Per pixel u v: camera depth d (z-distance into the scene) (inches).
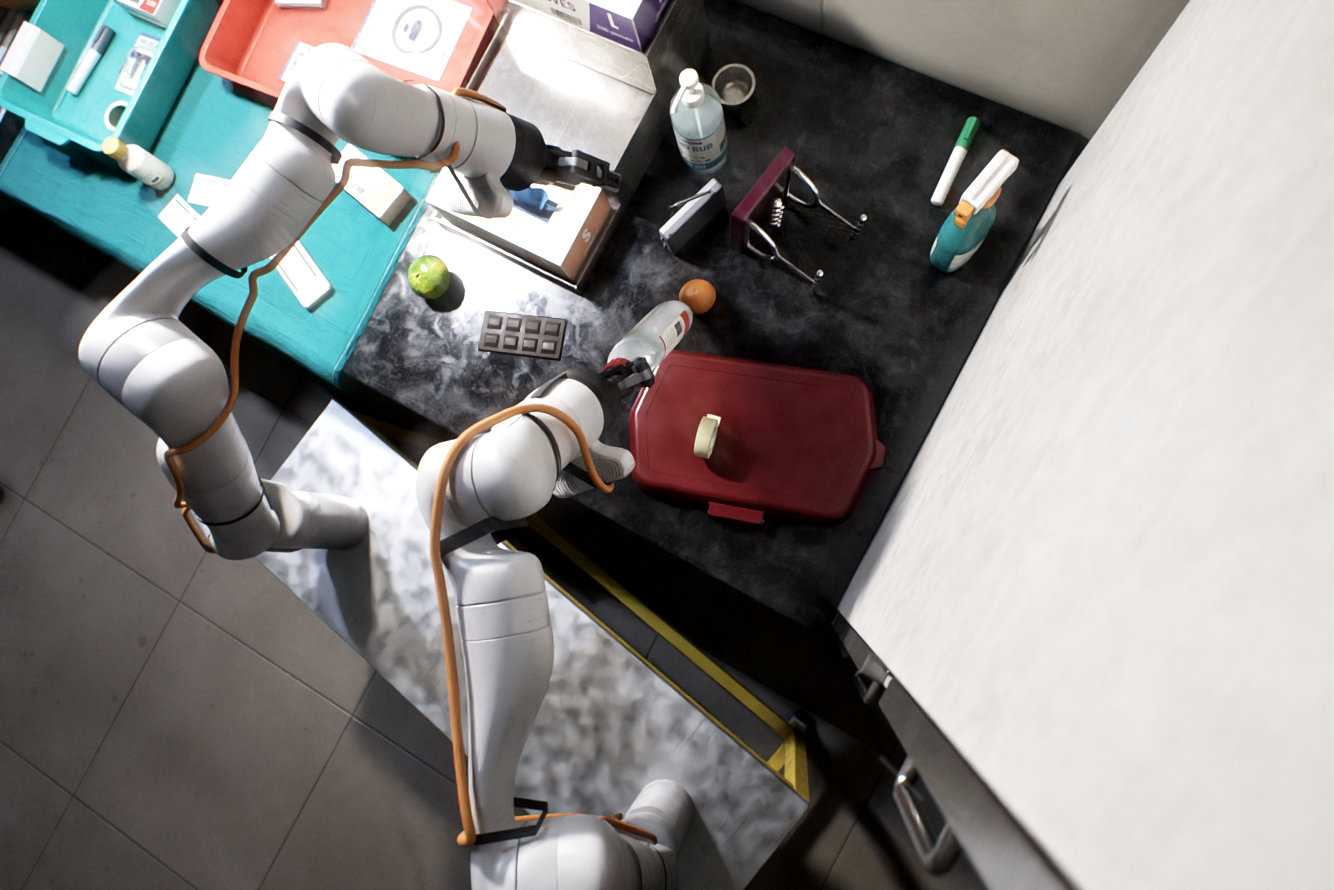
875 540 41.39
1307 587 5.78
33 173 55.39
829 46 46.61
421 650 53.79
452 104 31.04
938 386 43.37
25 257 95.51
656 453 44.47
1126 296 15.62
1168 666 7.08
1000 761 9.73
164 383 28.50
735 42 47.66
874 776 72.57
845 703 73.71
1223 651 6.38
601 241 46.69
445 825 78.94
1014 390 22.90
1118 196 22.57
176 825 83.91
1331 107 10.15
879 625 24.97
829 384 43.43
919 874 70.99
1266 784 5.16
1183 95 20.74
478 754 23.38
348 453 56.37
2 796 87.87
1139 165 21.81
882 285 44.52
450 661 23.59
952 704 12.92
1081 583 10.14
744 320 45.66
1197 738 6.13
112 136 50.61
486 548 24.82
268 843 81.92
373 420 61.00
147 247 53.14
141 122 52.17
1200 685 6.45
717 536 44.54
